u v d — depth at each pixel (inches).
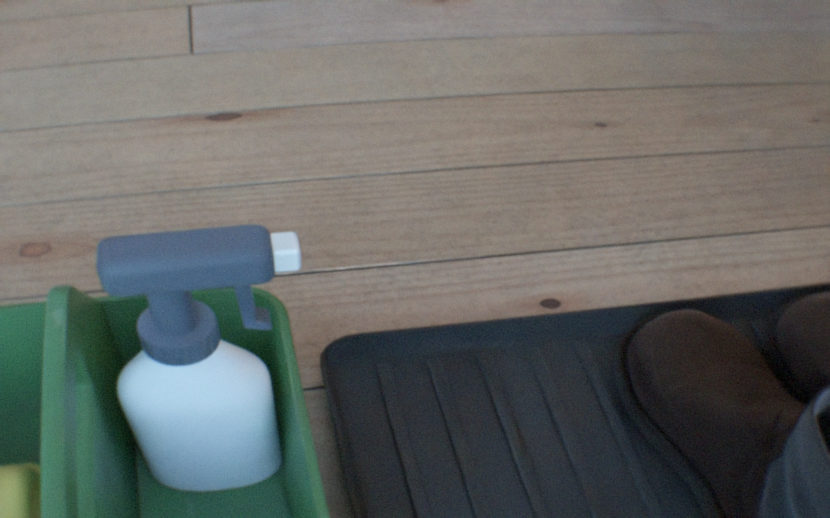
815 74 42.95
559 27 44.43
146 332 19.34
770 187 35.98
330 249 31.96
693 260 32.56
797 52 44.45
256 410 21.69
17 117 36.82
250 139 36.34
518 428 26.64
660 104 39.87
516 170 35.76
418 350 28.53
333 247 32.04
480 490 24.83
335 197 33.99
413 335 28.21
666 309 29.65
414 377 27.85
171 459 22.67
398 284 30.90
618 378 27.39
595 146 37.23
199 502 24.19
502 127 37.82
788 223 34.40
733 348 26.50
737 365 25.85
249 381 21.09
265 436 22.95
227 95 38.55
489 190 34.77
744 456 22.43
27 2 44.30
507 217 33.69
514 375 28.11
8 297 29.42
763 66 43.08
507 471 25.51
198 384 20.45
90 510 17.97
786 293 30.36
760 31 45.84
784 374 27.57
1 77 39.03
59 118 36.87
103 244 17.49
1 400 25.77
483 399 27.37
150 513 23.80
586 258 32.32
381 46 42.10
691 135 38.27
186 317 19.01
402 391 27.43
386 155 36.01
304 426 21.26
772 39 45.25
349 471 24.24
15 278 30.06
